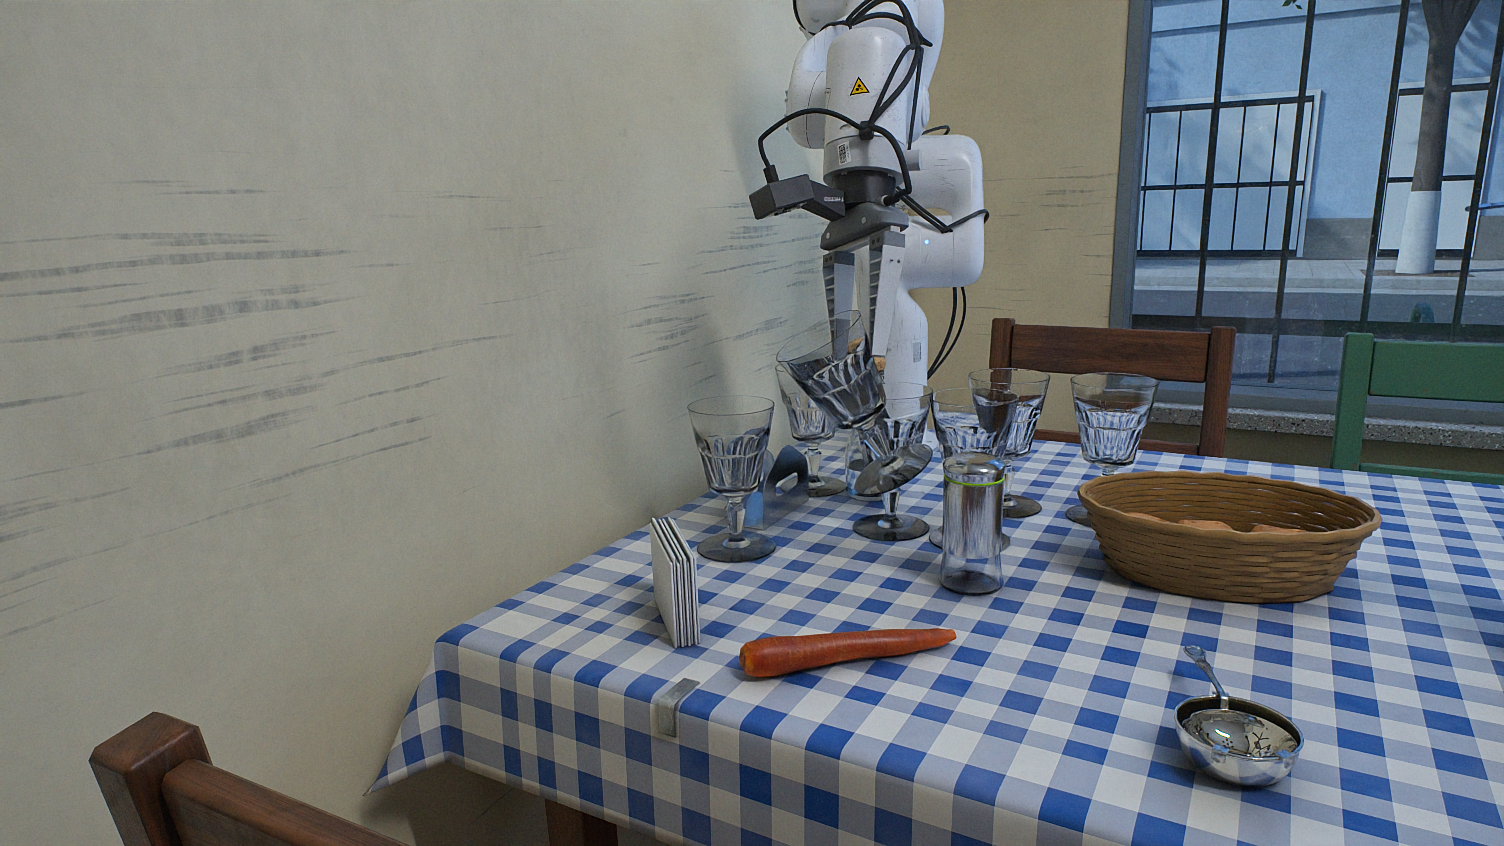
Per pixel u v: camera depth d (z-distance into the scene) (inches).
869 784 22.83
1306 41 64.47
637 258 42.96
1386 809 20.32
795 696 25.75
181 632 26.01
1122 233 65.98
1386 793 20.85
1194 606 30.35
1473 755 22.10
